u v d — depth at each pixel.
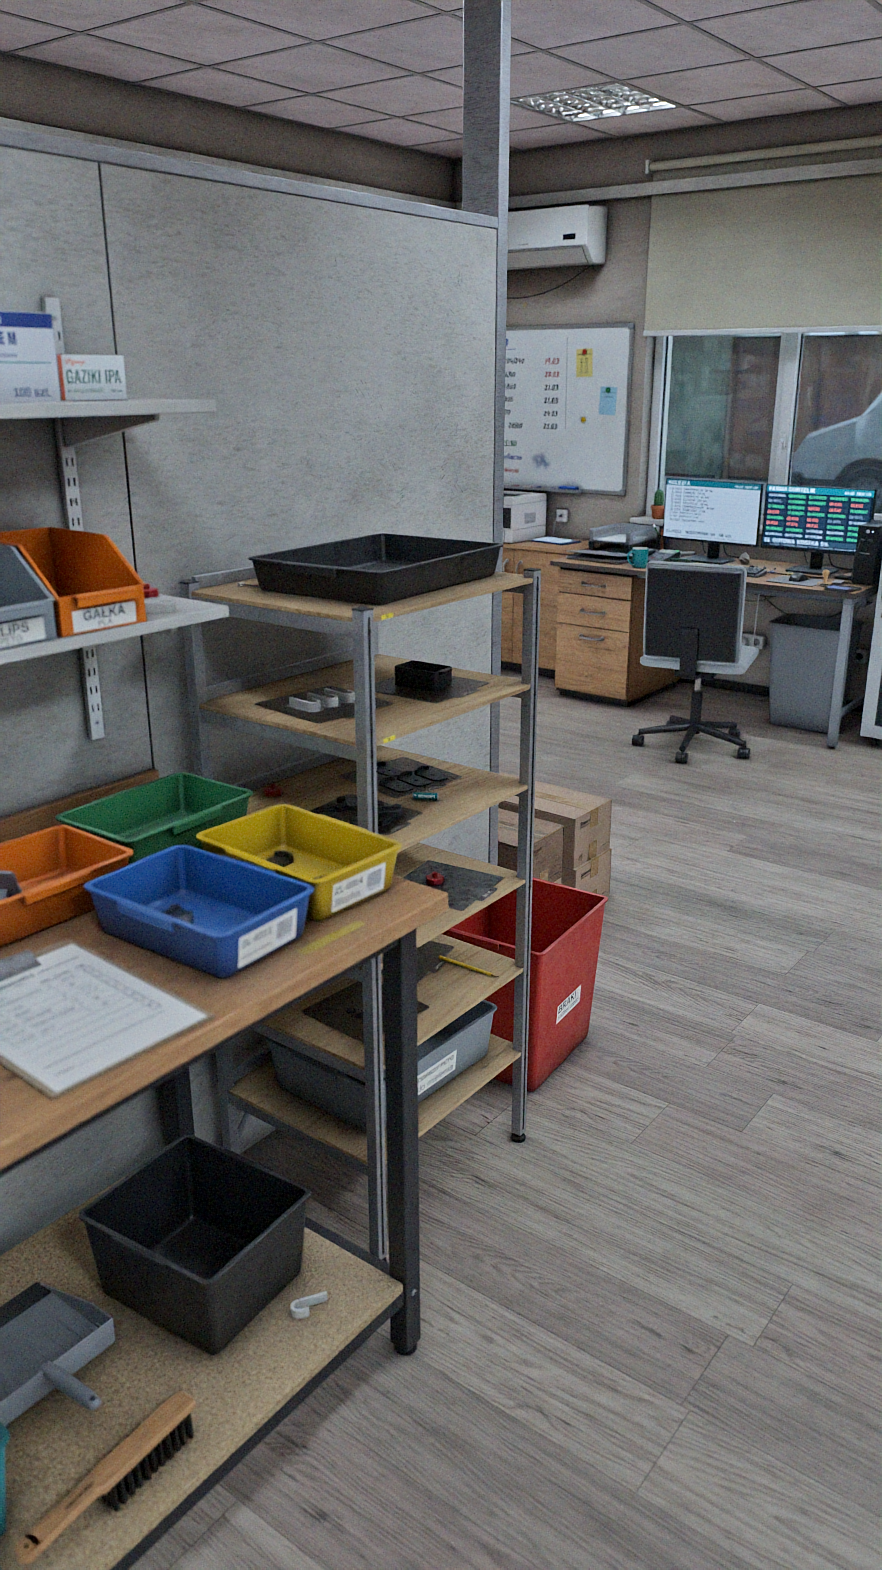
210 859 1.726
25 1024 1.409
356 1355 2.054
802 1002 3.212
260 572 2.041
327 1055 2.177
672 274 5.953
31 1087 1.290
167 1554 1.707
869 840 4.331
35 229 1.758
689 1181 2.498
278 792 2.266
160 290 1.959
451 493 2.714
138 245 1.907
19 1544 1.481
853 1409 1.948
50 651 1.627
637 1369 2.026
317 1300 1.947
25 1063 1.329
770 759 5.244
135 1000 1.463
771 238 5.612
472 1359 2.046
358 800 1.937
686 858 4.168
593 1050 2.983
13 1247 2.074
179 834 1.868
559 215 6.042
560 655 6.186
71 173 1.787
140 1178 2.019
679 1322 2.126
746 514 5.785
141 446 1.992
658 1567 1.689
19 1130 1.217
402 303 2.447
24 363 1.626
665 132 5.799
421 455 2.598
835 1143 2.622
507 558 6.563
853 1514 1.768
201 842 1.804
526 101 5.201
